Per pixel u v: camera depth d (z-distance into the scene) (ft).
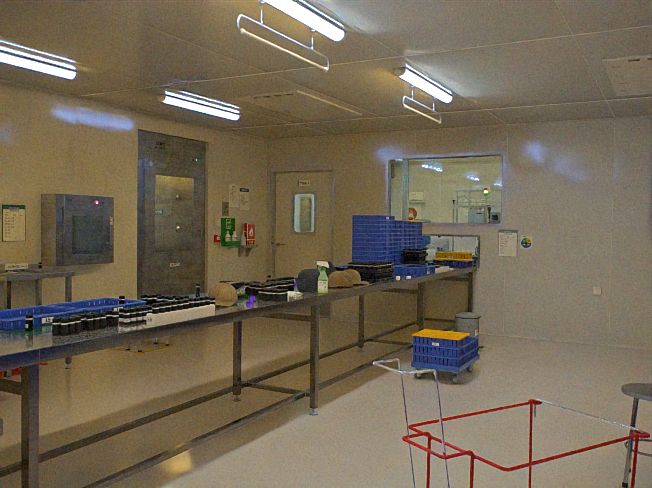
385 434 12.872
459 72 16.372
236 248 27.833
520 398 15.717
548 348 22.274
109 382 16.742
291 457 11.533
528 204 24.240
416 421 13.756
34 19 12.520
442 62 15.393
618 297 22.803
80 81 18.012
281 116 23.420
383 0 11.209
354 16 12.085
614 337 22.893
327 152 28.368
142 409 14.367
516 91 18.574
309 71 16.477
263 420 13.682
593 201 23.137
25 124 18.635
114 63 15.910
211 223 26.281
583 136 23.254
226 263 27.236
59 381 16.776
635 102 19.945
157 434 12.687
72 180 20.142
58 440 12.263
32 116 18.831
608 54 14.488
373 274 17.281
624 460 11.607
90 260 19.870
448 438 12.681
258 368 18.594
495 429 13.284
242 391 16.023
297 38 13.572
